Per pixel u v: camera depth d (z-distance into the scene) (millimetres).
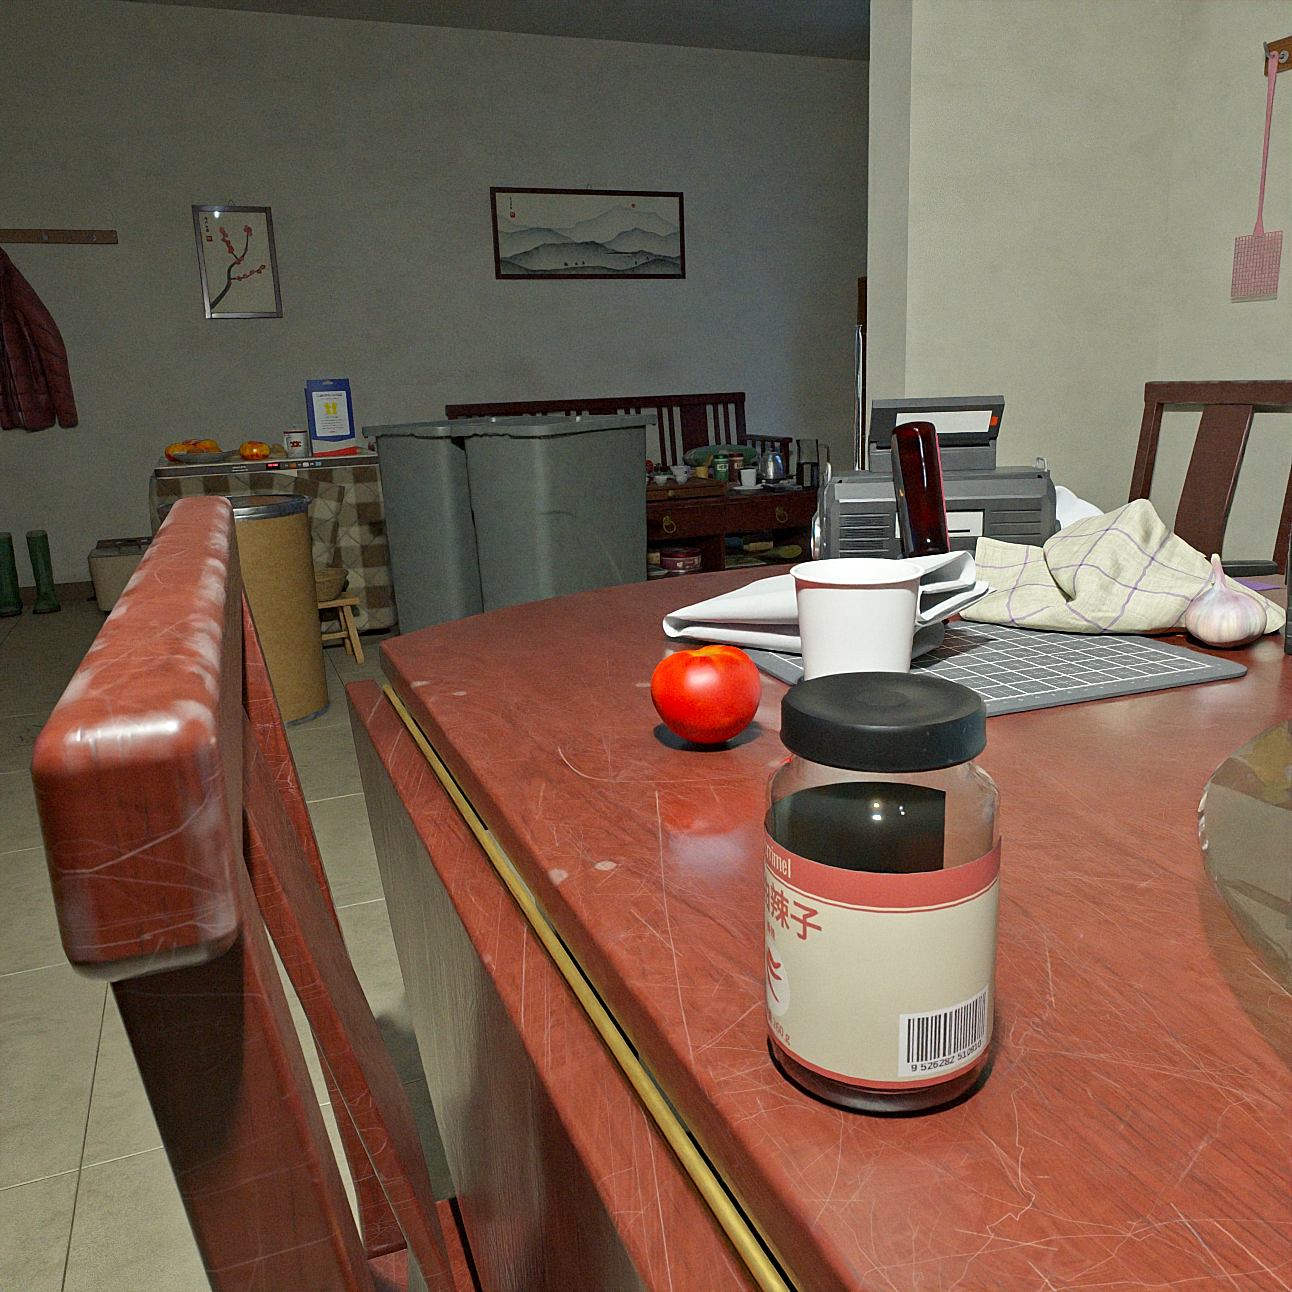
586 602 1076
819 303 6564
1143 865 476
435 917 601
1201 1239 274
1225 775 574
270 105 5256
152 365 5298
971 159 2275
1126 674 752
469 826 630
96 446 5280
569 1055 411
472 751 654
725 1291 303
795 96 6237
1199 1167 298
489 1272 576
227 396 5451
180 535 430
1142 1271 265
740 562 5098
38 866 2344
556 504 2465
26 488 5206
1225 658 795
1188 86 2402
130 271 5181
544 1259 437
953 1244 275
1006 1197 290
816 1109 327
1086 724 663
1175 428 2545
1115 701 705
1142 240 2484
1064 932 423
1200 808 534
